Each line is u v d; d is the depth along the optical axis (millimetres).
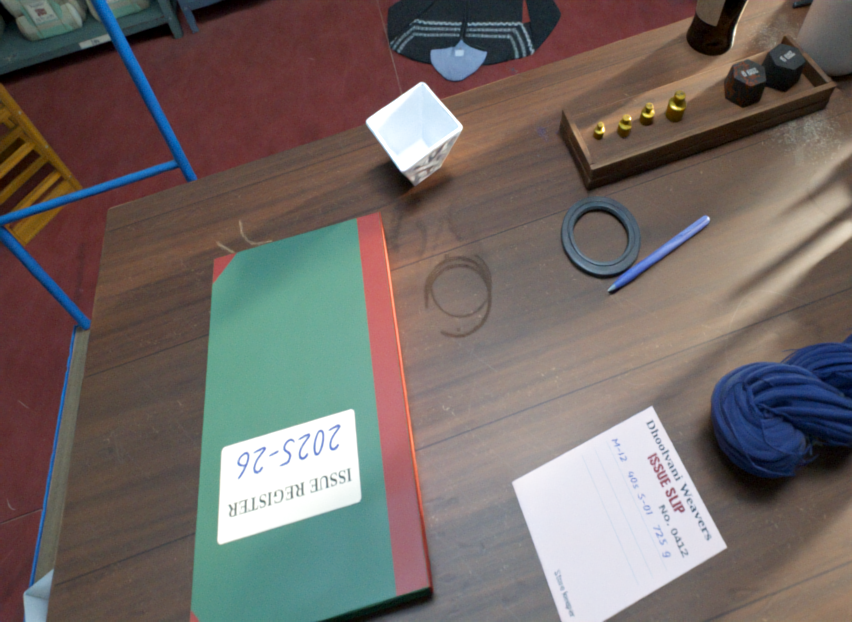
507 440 449
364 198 601
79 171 2082
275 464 435
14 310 1775
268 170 641
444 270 540
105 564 436
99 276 589
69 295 1780
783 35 654
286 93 2173
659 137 579
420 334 508
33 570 1134
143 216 627
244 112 2144
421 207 585
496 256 542
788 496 403
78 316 1395
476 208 575
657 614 376
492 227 560
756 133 582
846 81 605
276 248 547
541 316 502
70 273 1827
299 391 465
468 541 413
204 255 587
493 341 495
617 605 380
